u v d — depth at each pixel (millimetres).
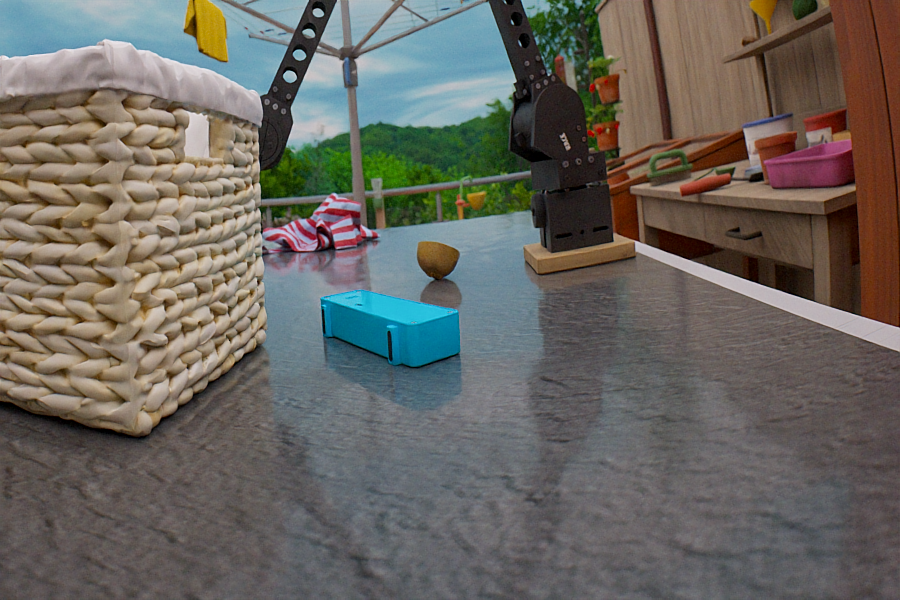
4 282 316
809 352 214
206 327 382
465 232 1165
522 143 715
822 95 1231
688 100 2281
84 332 294
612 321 391
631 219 1638
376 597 142
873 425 127
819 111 1199
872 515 85
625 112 3289
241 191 487
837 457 123
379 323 424
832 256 596
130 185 325
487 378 336
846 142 774
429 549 166
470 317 498
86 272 302
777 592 82
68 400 288
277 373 401
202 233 400
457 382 339
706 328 312
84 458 251
